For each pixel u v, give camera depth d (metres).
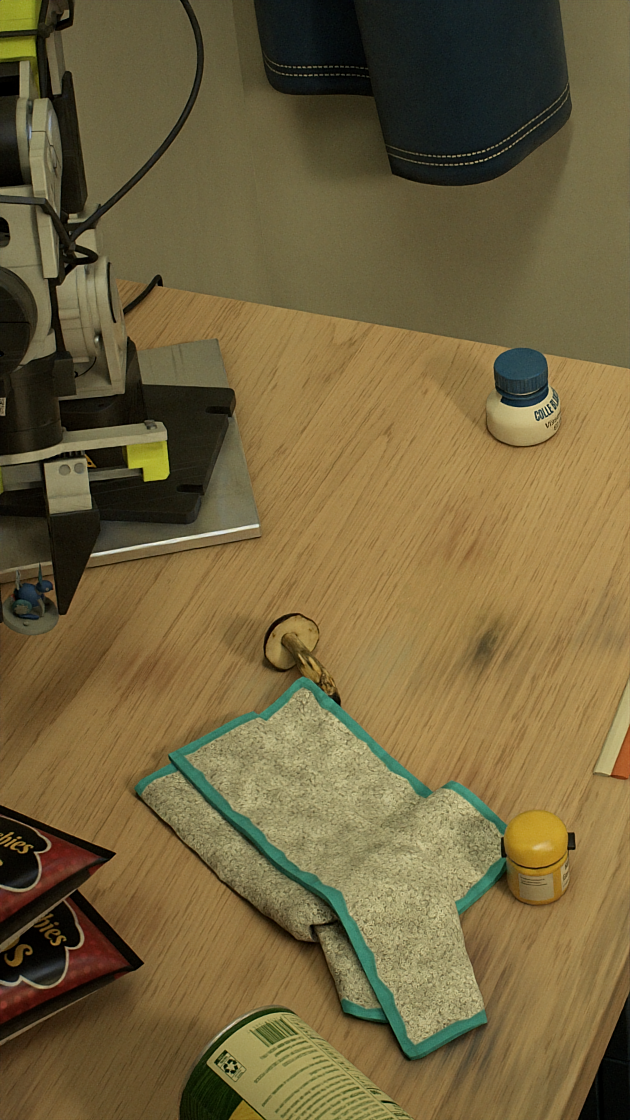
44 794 1.468
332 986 1.354
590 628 1.562
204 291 2.436
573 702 1.513
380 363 1.776
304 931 1.361
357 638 1.561
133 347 1.669
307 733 1.491
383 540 1.631
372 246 2.505
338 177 2.467
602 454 1.691
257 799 1.443
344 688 1.528
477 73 2.170
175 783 1.460
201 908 1.398
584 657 1.542
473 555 1.617
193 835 1.429
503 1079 1.304
